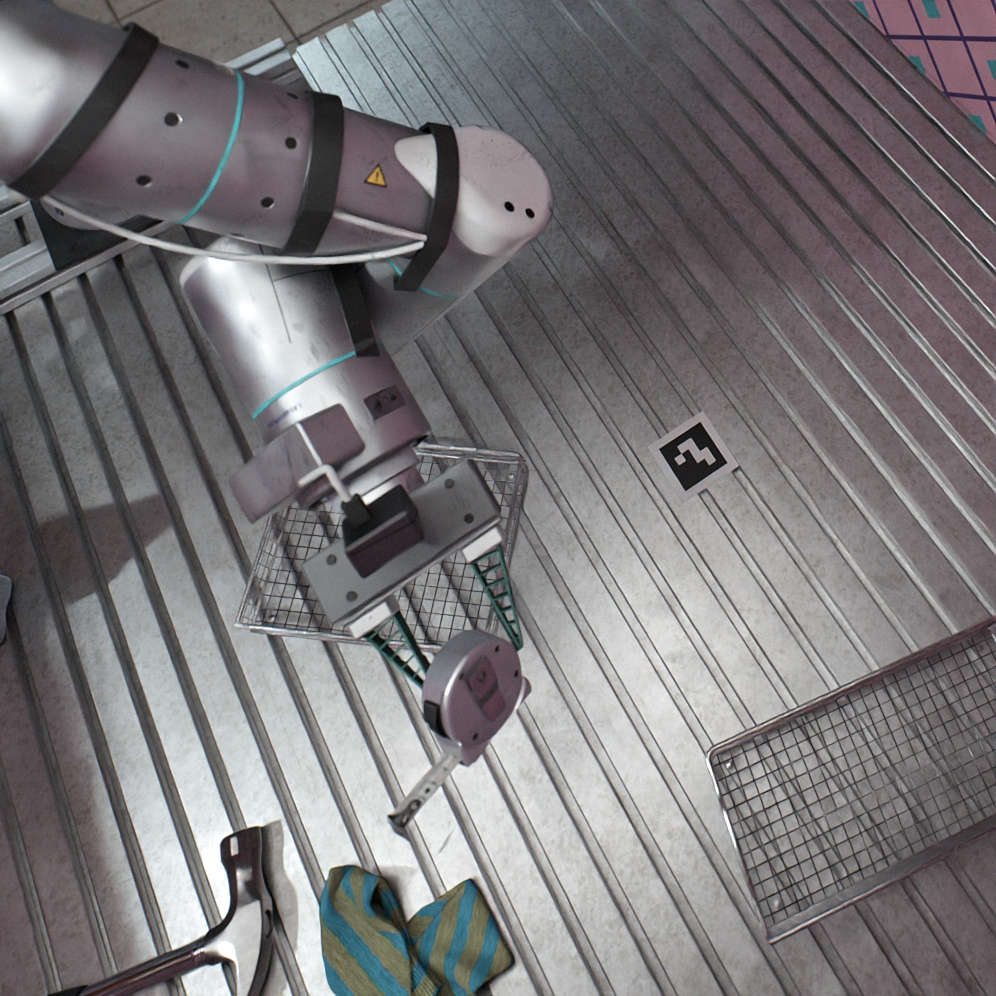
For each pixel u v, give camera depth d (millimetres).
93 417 1073
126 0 2390
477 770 885
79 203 1107
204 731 914
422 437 762
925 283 1129
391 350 821
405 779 882
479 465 1028
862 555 976
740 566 972
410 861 850
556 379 1075
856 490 1009
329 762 900
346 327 724
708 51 1325
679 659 929
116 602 963
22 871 856
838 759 885
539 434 1044
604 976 817
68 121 566
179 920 831
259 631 935
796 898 823
